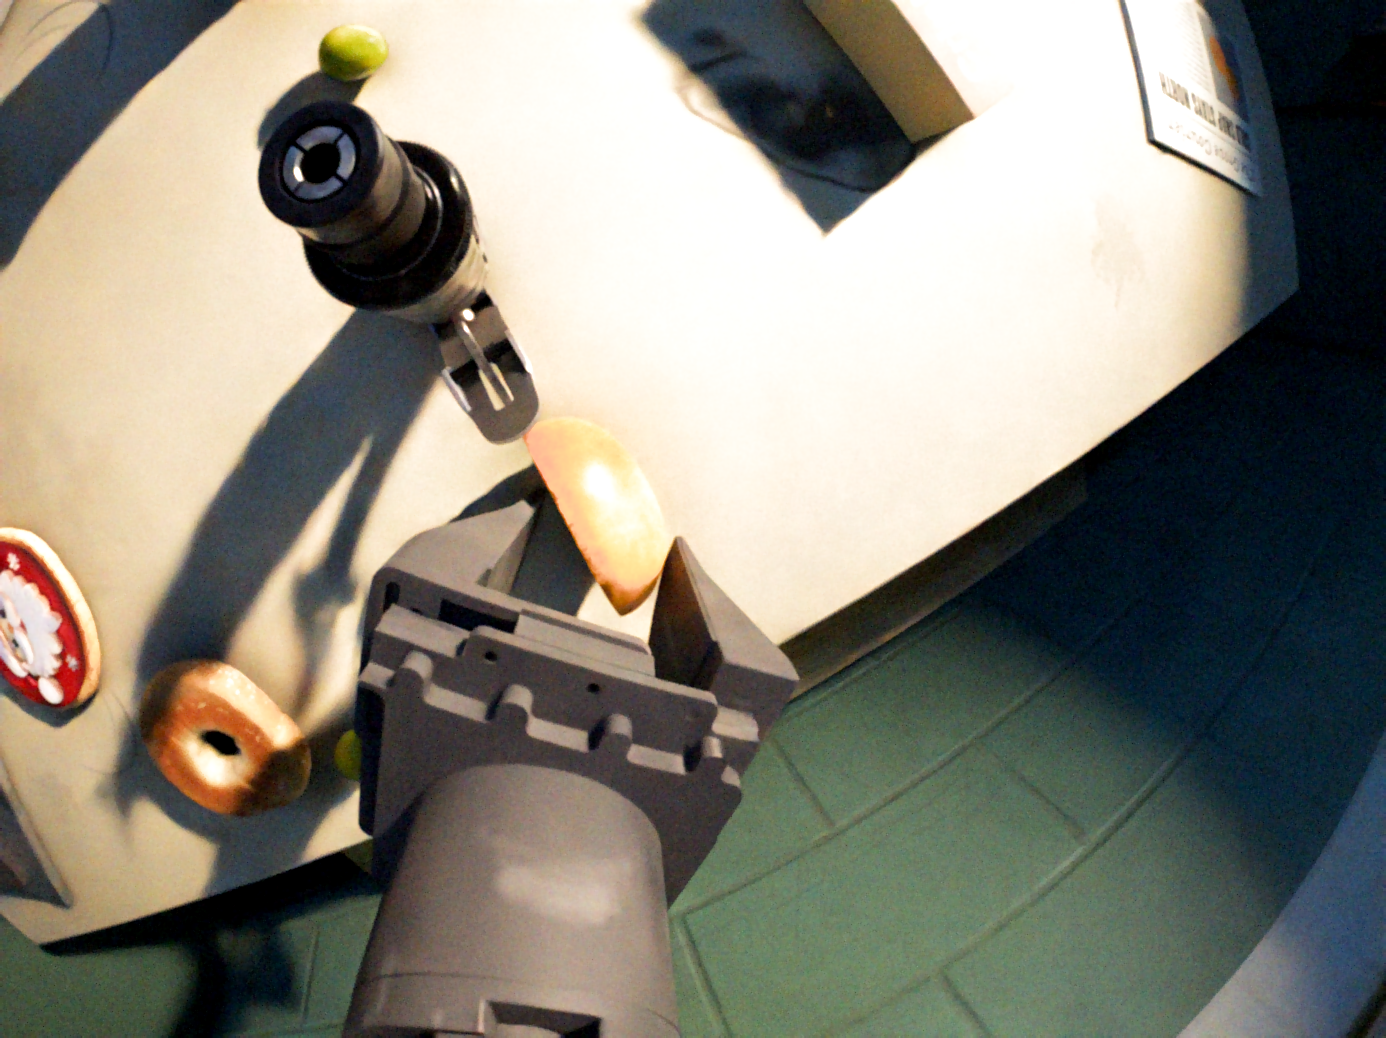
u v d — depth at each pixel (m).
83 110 0.092
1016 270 0.257
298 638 0.198
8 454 0.120
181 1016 0.377
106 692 0.166
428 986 0.052
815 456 0.251
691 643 0.141
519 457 0.209
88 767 0.167
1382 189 0.542
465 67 0.153
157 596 0.169
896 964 0.397
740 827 0.611
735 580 0.258
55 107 0.083
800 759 0.675
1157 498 0.805
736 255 0.211
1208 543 0.659
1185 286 0.317
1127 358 0.310
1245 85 0.282
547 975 0.058
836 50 0.191
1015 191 0.242
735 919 0.501
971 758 0.571
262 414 0.169
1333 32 0.413
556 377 0.205
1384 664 0.333
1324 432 0.693
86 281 0.120
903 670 0.743
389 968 0.055
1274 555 0.564
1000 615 0.753
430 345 0.185
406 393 0.187
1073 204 0.257
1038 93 0.227
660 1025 0.061
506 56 0.156
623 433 0.220
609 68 0.170
